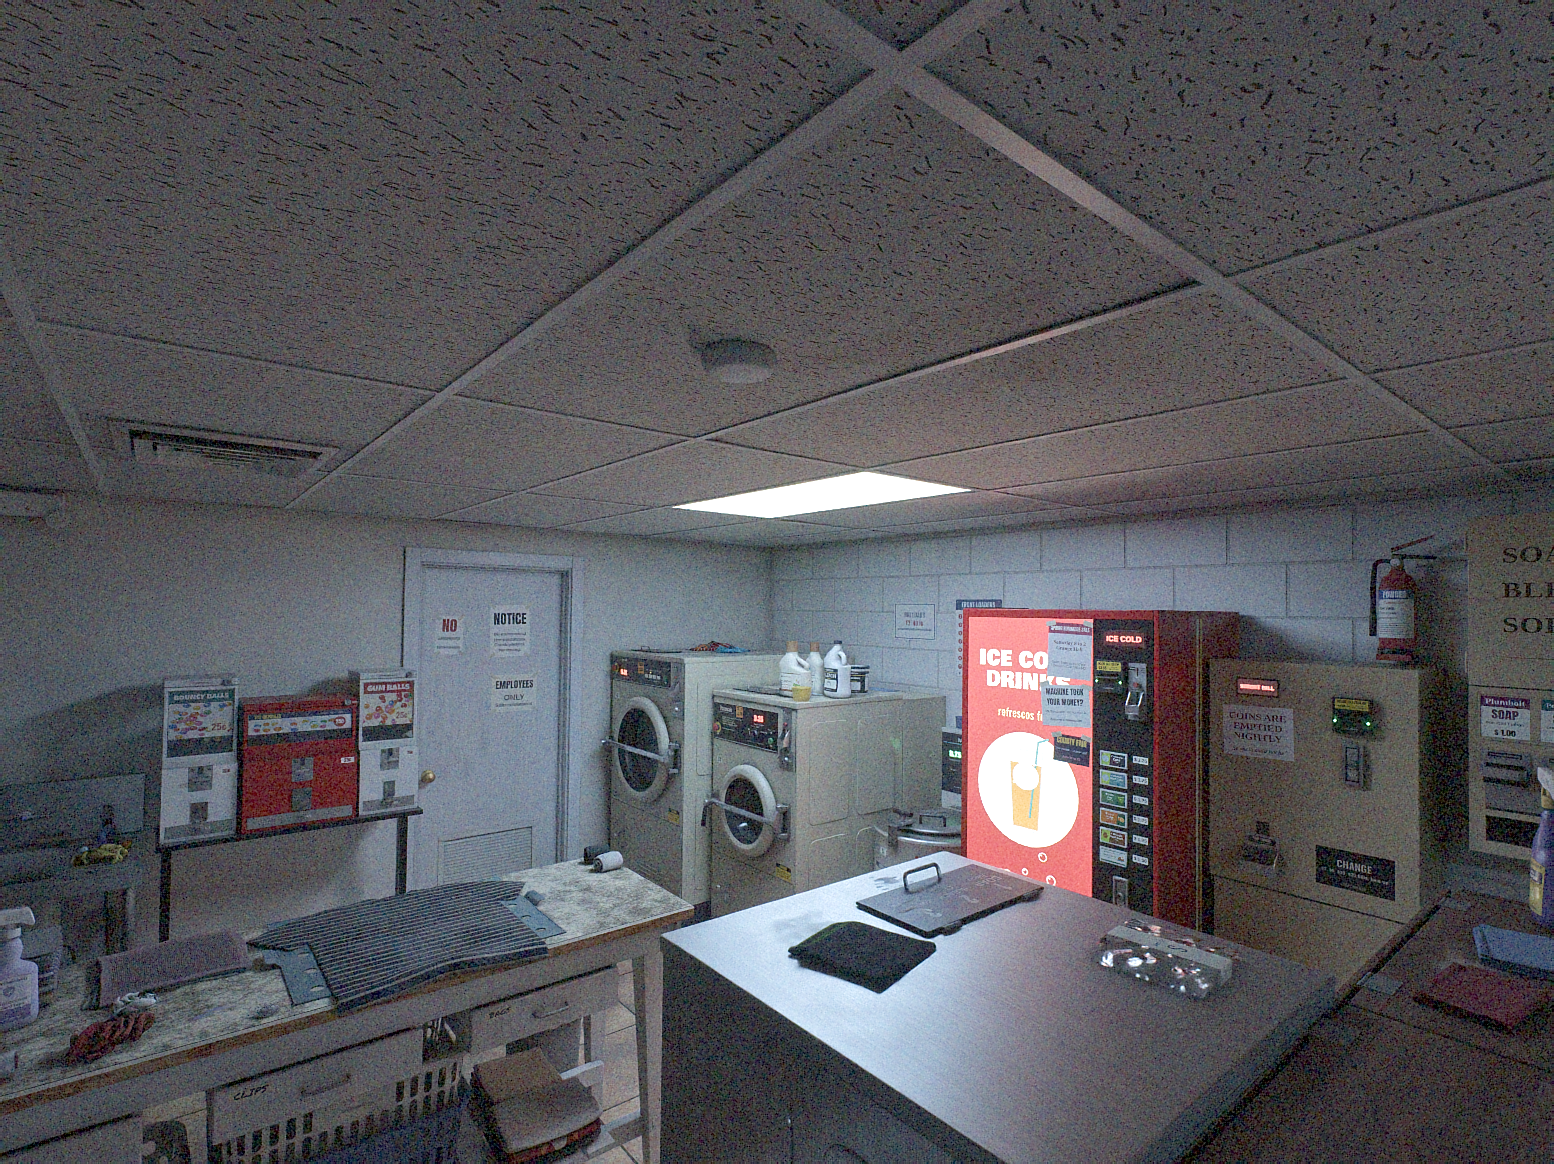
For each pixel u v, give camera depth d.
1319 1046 0.934
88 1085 1.547
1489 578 2.180
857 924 1.171
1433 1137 0.773
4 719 2.893
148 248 0.928
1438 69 0.598
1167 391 1.472
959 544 4.006
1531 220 0.824
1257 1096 0.836
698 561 4.864
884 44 0.574
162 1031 1.699
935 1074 0.810
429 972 1.950
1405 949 1.210
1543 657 2.091
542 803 4.292
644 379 1.437
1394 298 1.029
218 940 2.127
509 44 0.584
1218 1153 0.746
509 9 0.550
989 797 3.014
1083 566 3.467
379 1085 1.907
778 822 3.425
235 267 0.976
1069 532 3.524
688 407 1.635
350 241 0.900
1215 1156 0.742
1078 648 2.736
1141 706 2.532
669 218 0.844
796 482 2.554
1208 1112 0.787
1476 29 0.557
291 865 3.469
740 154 0.724
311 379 1.468
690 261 0.947
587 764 4.378
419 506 3.321
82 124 0.688
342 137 0.701
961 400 1.551
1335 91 0.625
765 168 0.737
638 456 2.149
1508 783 2.223
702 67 0.608
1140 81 0.617
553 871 2.757
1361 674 2.350
